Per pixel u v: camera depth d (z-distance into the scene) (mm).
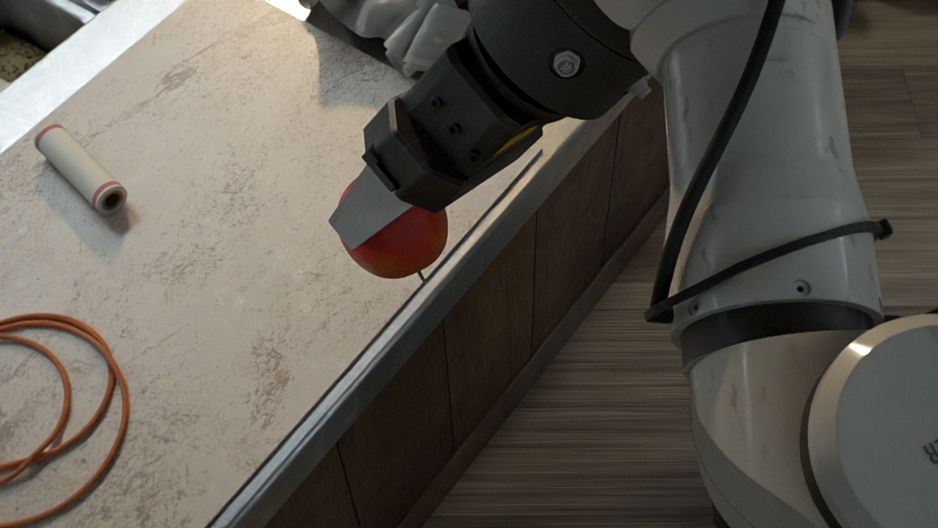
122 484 681
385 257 607
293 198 797
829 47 415
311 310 745
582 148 851
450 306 785
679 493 1727
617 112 877
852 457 321
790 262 371
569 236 1628
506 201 793
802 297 367
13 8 1039
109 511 672
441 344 1410
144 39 890
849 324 372
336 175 808
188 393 714
